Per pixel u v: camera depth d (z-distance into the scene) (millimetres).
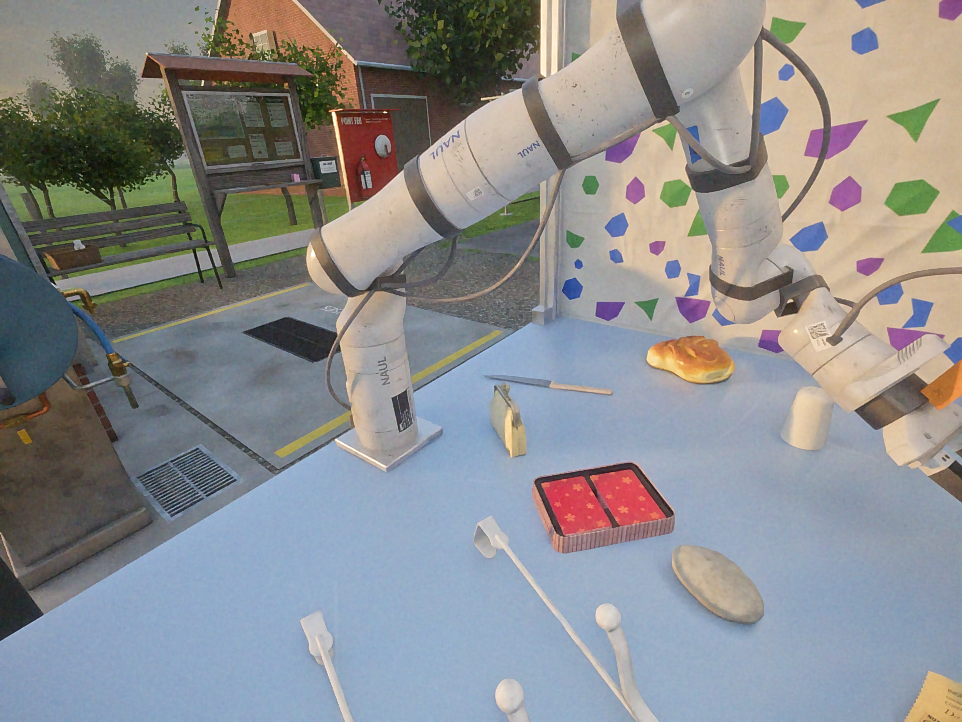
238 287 4664
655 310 1010
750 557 492
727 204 454
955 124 639
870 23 652
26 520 1444
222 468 1993
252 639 442
